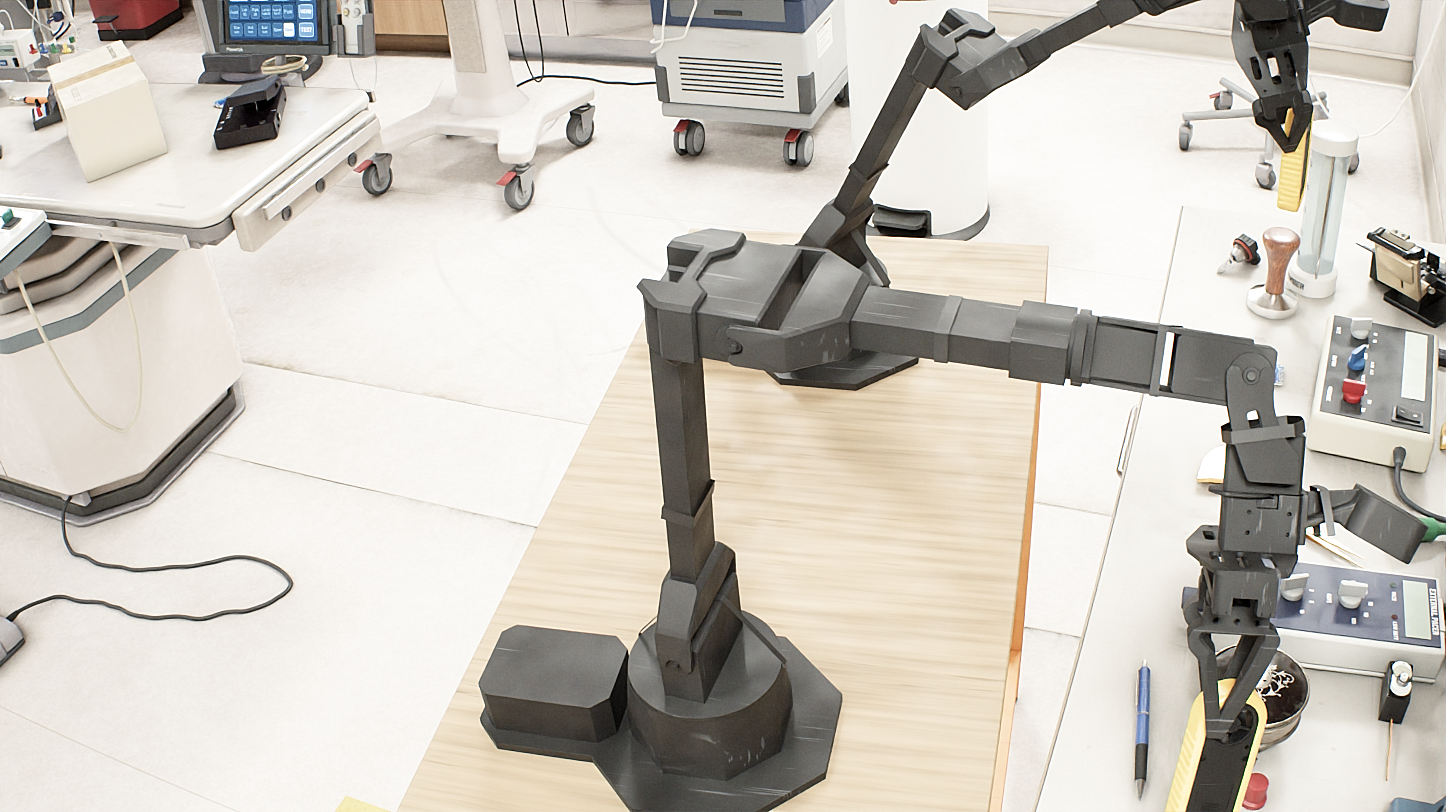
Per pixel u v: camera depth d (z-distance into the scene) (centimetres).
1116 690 103.3
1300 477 73.5
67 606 256.6
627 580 127.9
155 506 280.8
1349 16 102.0
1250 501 74.6
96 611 254.8
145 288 266.1
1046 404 280.7
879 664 116.3
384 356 319.5
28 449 265.1
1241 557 80.6
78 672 241.1
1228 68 412.6
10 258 214.2
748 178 374.7
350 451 290.5
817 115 368.3
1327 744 95.9
